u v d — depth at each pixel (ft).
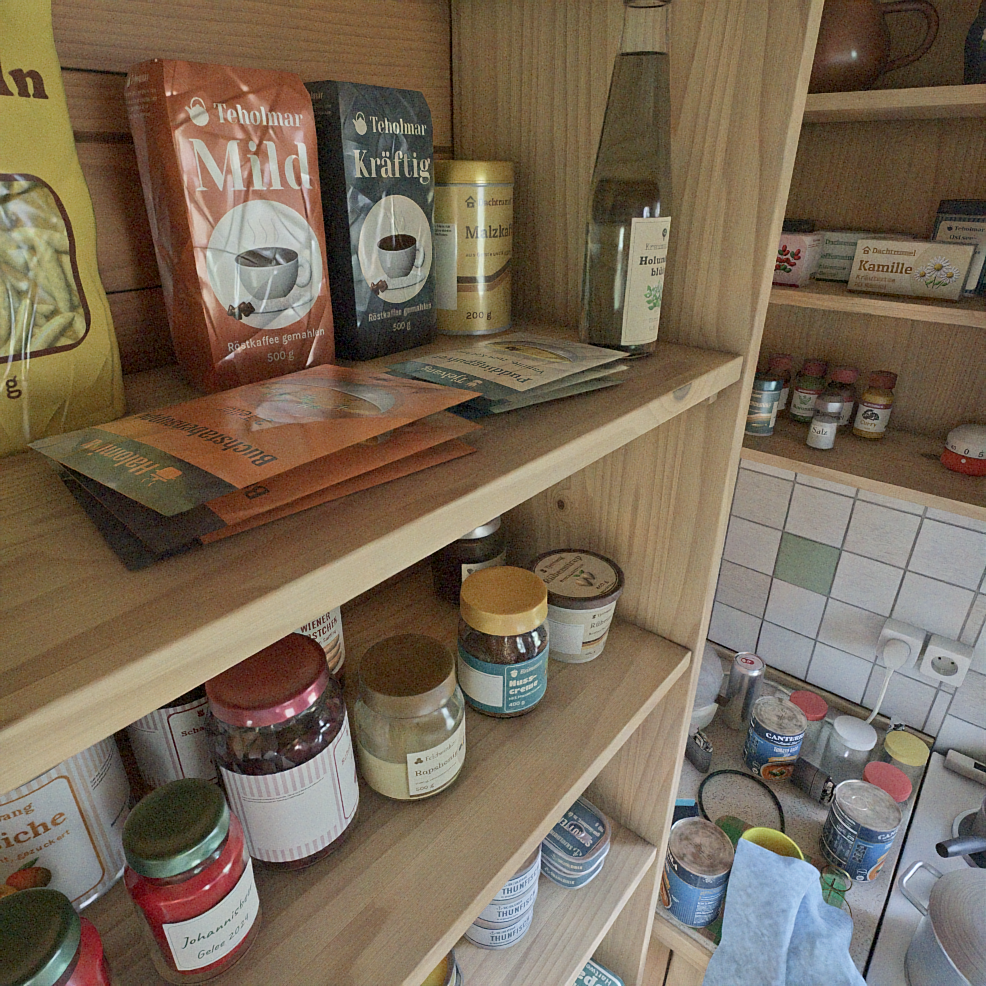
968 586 3.549
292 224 1.313
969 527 3.453
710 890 2.891
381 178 1.485
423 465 1.029
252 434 0.905
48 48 1.001
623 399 1.350
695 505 1.921
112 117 1.344
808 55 1.412
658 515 2.014
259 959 1.272
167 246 1.256
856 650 4.069
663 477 1.958
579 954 2.173
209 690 1.282
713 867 2.891
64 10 1.237
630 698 1.907
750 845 2.918
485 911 2.102
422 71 1.892
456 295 1.819
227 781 1.310
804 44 1.388
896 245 2.689
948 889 2.745
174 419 0.985
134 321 1.488
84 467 0.852
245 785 1.291
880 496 3.682
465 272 1.791
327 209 1.471
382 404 1.019
